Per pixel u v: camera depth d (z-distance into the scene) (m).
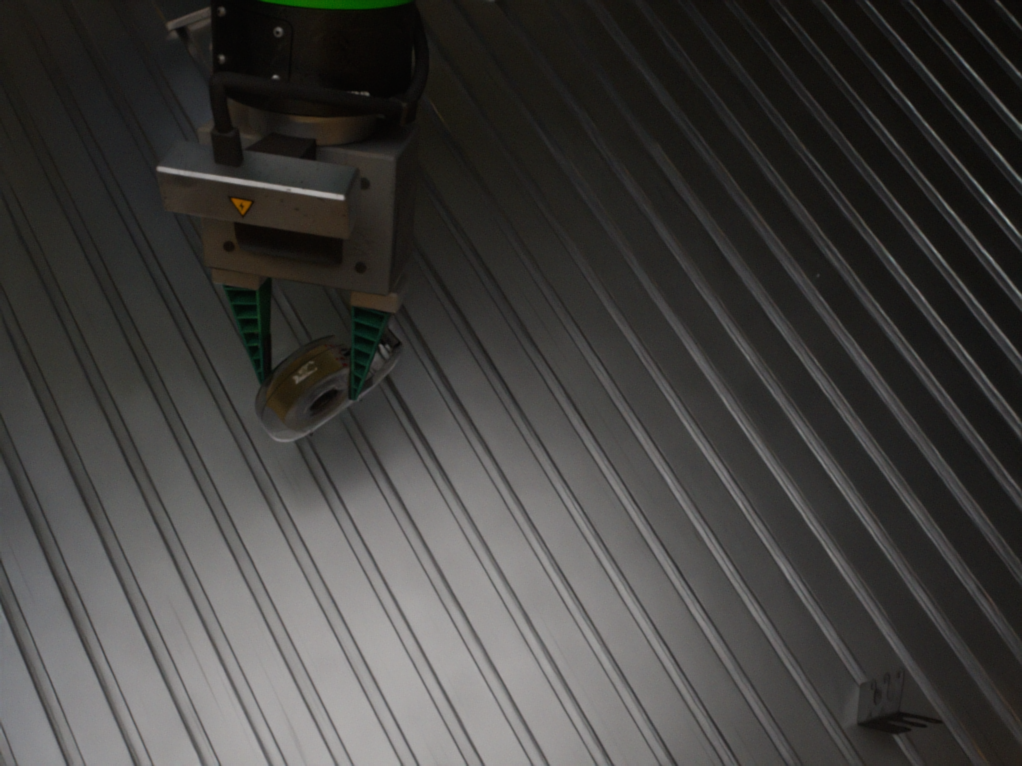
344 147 0.547
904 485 0.817
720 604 0.771
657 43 0.964
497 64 0.954
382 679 0.735
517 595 0.764
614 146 0.918
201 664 0.731
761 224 0.902
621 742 0.730
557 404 0.822
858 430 0.840
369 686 0.745
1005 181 0.931
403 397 0.816
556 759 0.723
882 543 0.809
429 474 0.794
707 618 0.769
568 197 0.895
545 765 0.732
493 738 0.725
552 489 0.796
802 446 0.822
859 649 0.765
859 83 0.962
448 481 0.794
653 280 0.870
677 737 0.733
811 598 0.781
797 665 0.760
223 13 0.507
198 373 0.813
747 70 0.959
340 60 0.507
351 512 0.779
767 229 0.898
